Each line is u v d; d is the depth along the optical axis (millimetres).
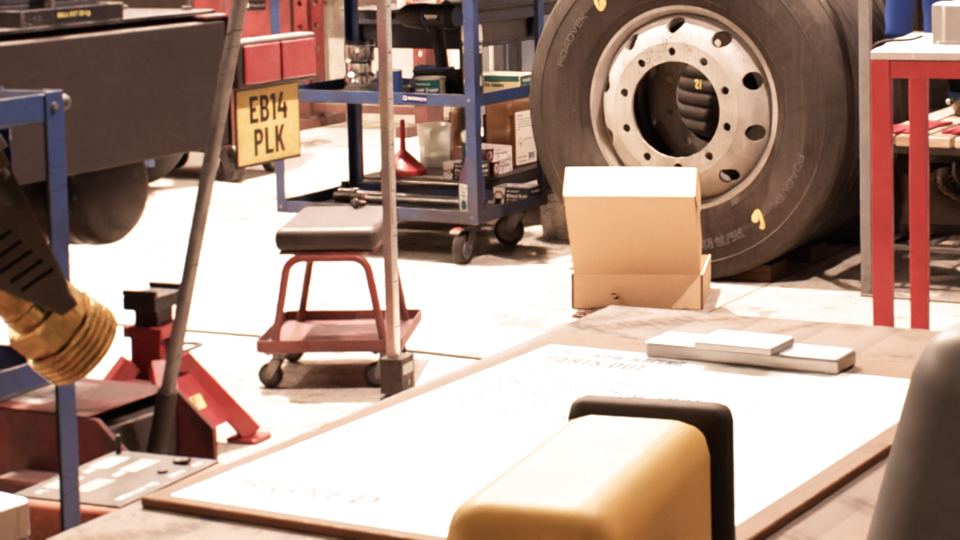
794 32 5943
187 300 3774
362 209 5128
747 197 6058
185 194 8116
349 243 4849
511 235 6823
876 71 3879
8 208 542
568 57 6259
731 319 1123
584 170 5616
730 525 663
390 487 802
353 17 7104
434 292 6059
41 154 3734
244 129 4346
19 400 3876
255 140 4381
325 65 10604
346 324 5172
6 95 2913
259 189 8219
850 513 774
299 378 5016
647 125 6566
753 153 6060
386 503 781
